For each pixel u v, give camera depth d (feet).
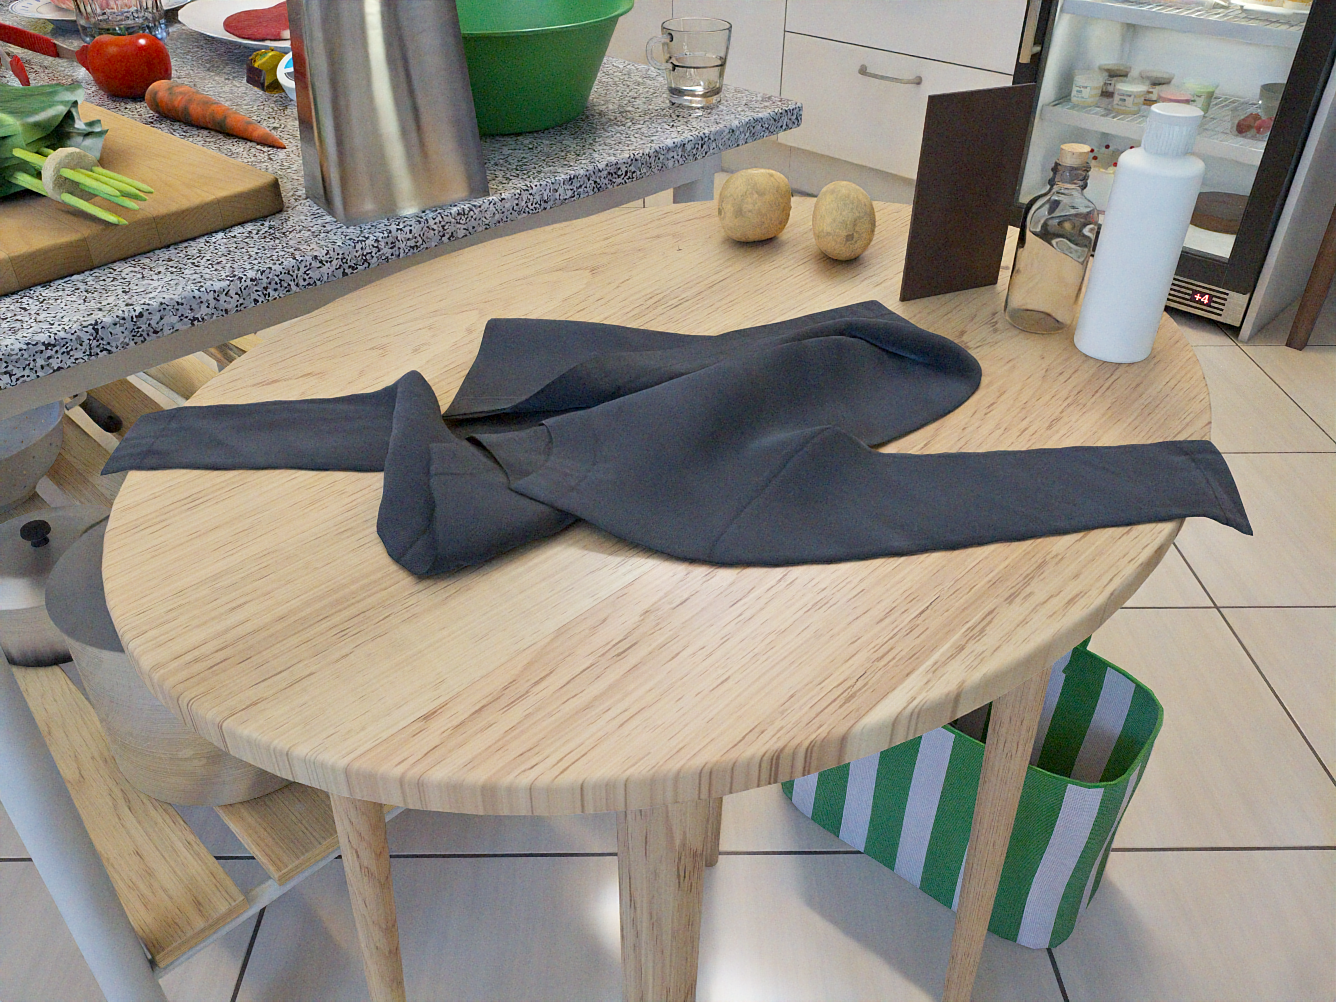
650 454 1.563
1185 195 1.728
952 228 2.059
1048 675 2.383
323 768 1.156
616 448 1.593
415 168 2.282
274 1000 3.521
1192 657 4.872
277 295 2.112
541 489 1.497
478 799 1.140
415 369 1.874
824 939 3.709
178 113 2.823
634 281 2.187
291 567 1.419
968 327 2.018
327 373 1.860
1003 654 1.287
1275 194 6.841
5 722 2.237
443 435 1.547
